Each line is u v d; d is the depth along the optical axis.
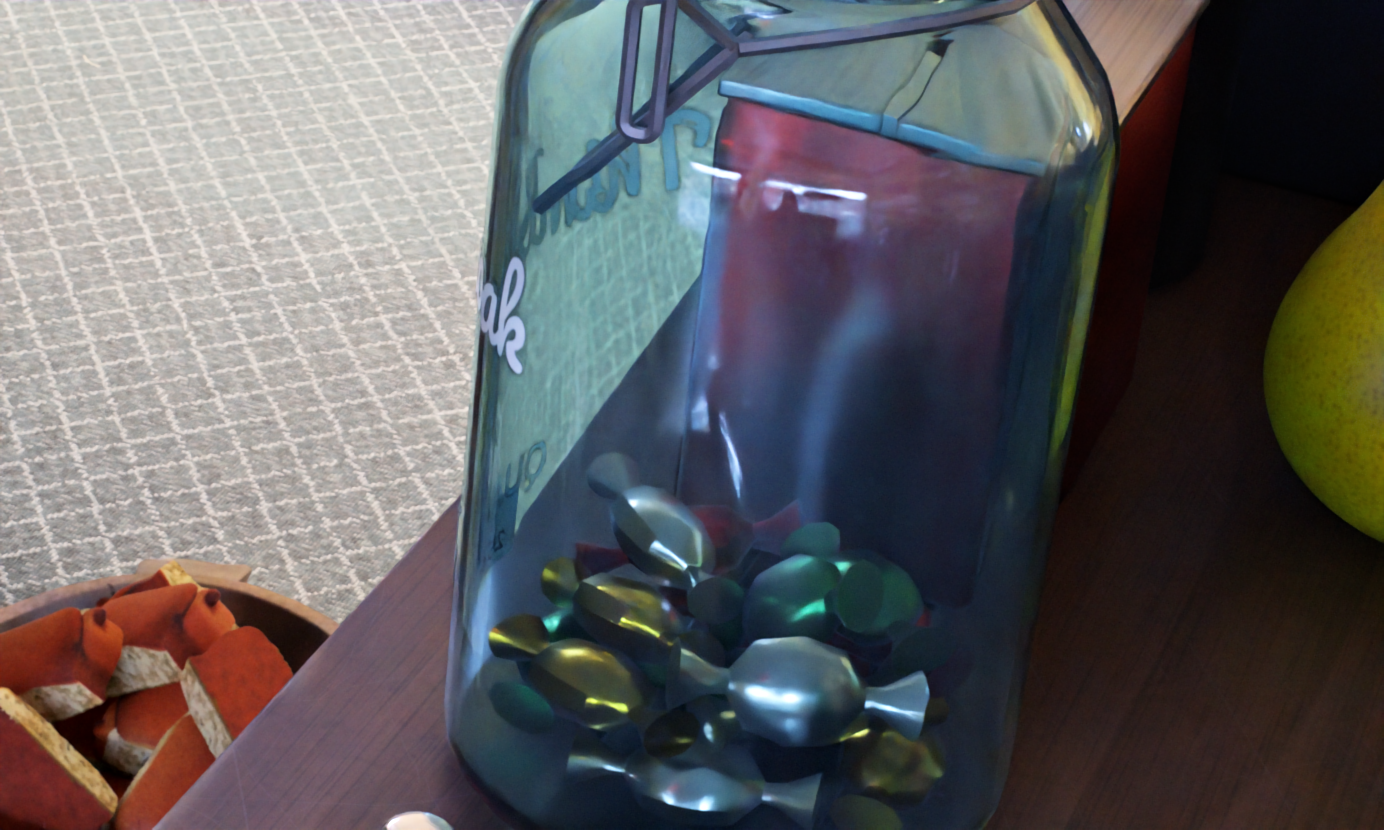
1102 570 0.645
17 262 2.807
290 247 2.884
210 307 2.772
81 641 2.028
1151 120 0.645
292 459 2.567
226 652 2.029
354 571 2.436
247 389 2.656
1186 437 0.696
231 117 3.108
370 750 0.567
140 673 2.058
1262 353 0.734
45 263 2.811
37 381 2.632
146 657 2.044
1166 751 0.592
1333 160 0.805
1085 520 0.661
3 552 2.407
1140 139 0.638
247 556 2.438
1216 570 0.649
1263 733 0.600
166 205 2.931
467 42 3.322
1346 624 0.636
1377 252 0.640
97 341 2.700
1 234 2.850
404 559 0.622
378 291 2.829
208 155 3.030
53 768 1.977
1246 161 0.813
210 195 2.958
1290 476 0.686
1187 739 0.596
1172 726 0.599
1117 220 0.637
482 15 3.388
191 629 2.046
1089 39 0.639
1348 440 0.638
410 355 2.735
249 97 3.152
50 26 3.254
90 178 2.964
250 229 2.907
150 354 2.690
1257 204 0.804
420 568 0.619
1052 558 0.647
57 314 2.734
